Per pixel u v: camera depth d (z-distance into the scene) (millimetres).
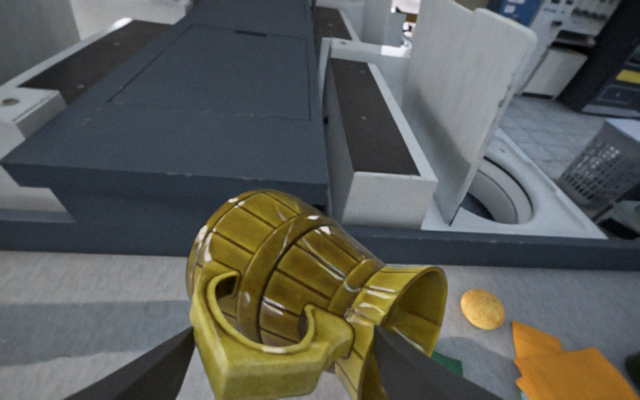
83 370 362
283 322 147
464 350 446
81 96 437
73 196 379
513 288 544
